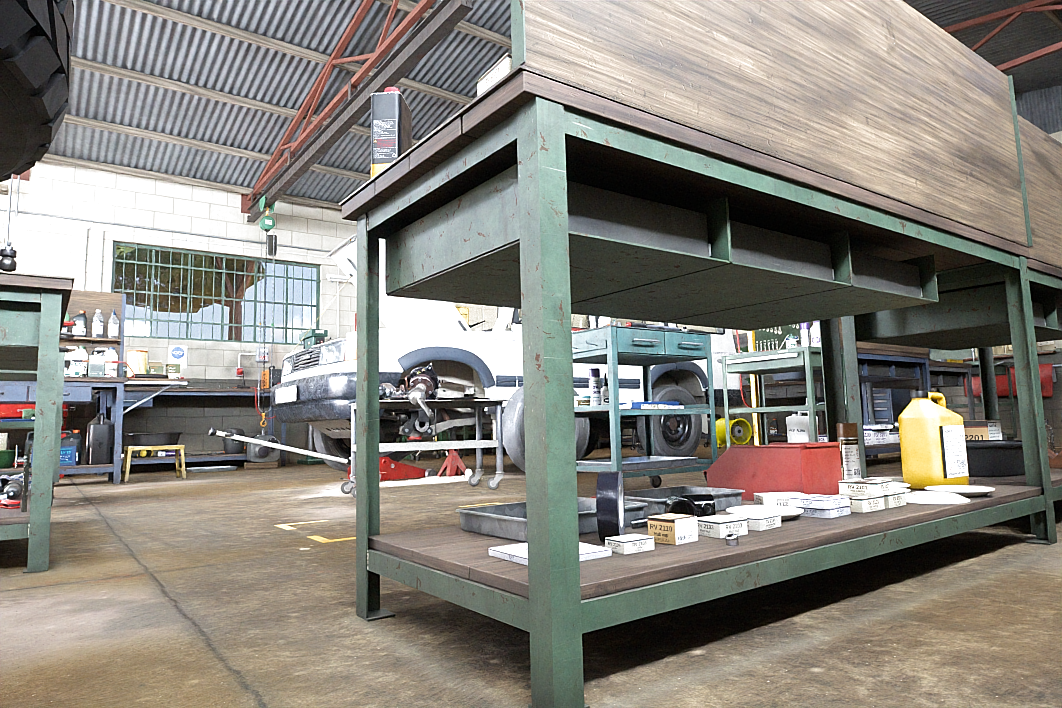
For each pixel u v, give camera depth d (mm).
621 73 1078
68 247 7433
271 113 7112
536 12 987
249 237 8591
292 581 1746
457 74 6865
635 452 9151
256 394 7894
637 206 1204
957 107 1863
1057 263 2364
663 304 1716
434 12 4572
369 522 1440
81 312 5929
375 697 969
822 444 1821
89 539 2548
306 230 9034
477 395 5543
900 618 1273
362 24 6050
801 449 1763
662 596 1015
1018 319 2057
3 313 1998
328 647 1201
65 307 2314
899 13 1711
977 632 1174
